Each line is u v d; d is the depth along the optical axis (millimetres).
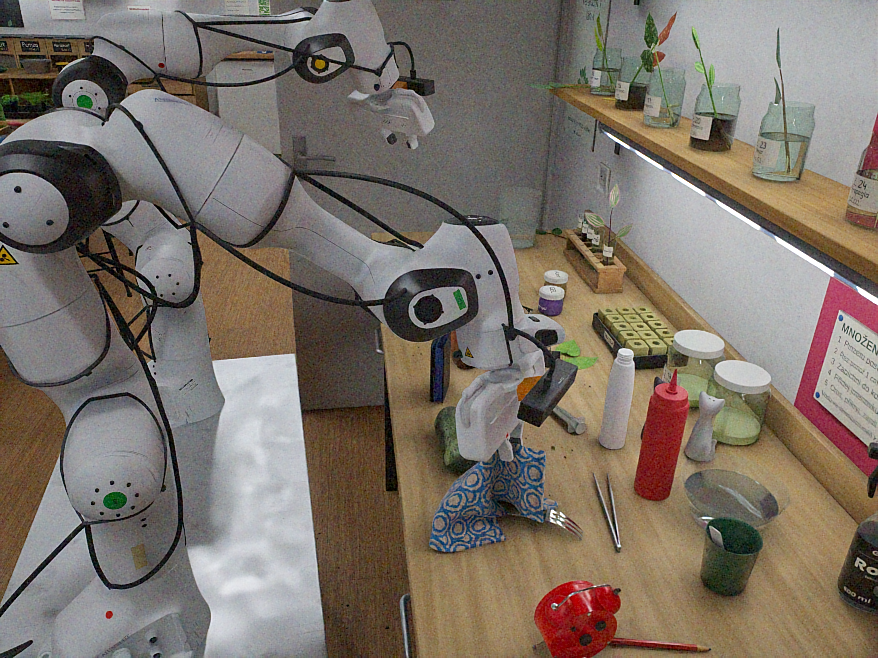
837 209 914
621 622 839
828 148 1069
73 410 852
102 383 849
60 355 755
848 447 1047
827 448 1062
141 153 673
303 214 814
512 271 843
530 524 985
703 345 1234
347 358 2762
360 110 1461
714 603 868
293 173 739
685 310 1498
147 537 886
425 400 1263
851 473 1011
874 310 986
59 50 6210
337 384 2806
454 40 2311
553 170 2495
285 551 1163
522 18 2314
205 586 1093
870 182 823
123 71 1193
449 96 2386
